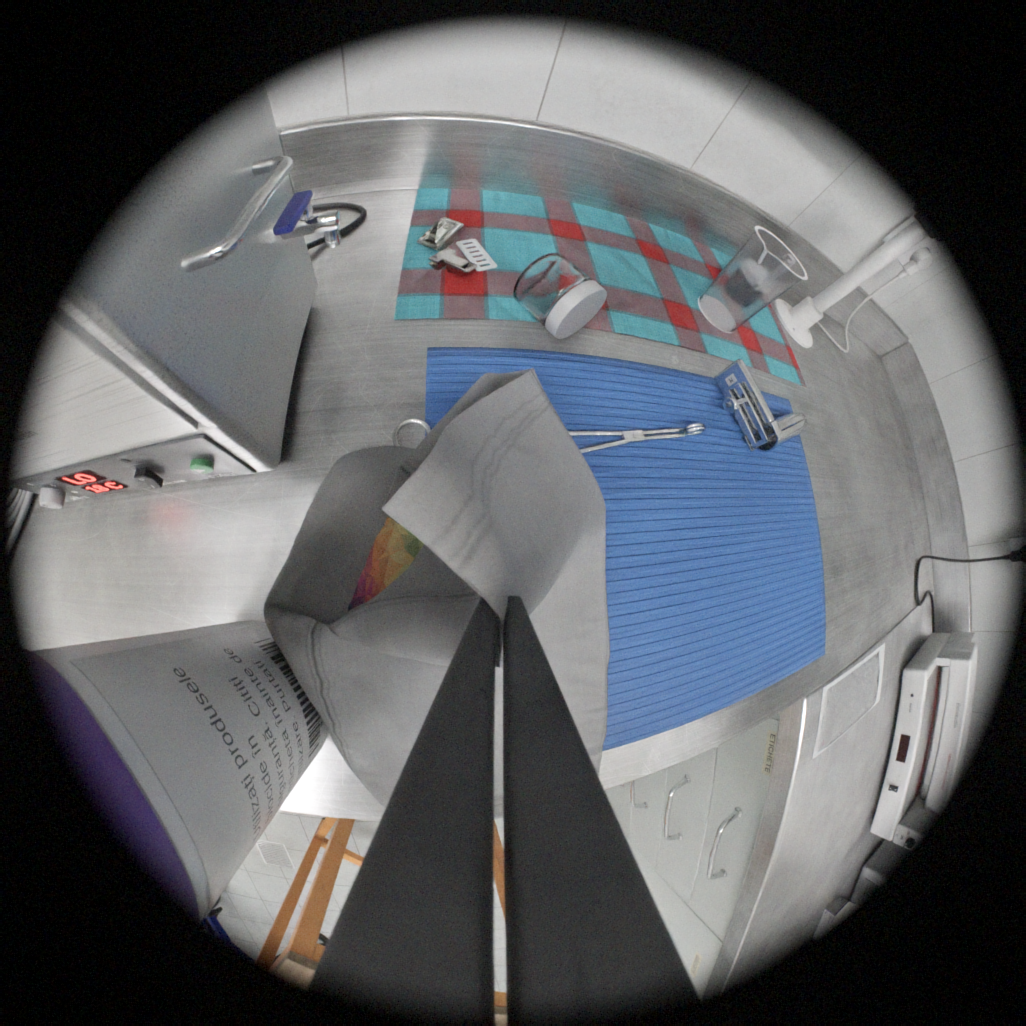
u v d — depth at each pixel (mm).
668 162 234
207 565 181
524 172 261
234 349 117
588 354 265
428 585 149
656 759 224
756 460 286
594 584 229
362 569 197
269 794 86
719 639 247
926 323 347
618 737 218
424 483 74
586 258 288
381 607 131
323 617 191
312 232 135
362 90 135
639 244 314
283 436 206
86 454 90
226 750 73
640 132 205
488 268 259
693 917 345
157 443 111
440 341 241
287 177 107
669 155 230
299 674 147
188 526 180
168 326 67
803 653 269
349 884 785
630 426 258
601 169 253
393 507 73
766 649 257
